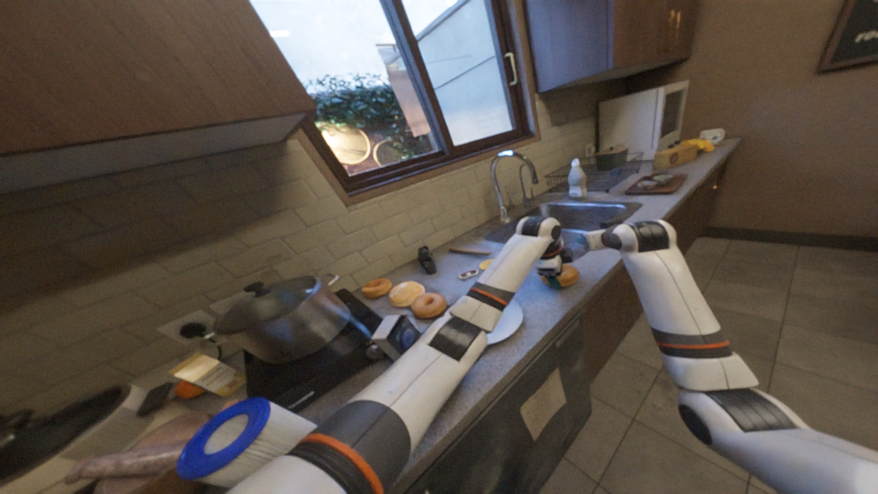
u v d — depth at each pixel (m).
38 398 0.506
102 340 0.538
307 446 0.203
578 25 0.918
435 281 0.799
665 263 0.356
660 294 0.349
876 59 1.077
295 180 0.675
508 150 1.163
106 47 0.276
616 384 1.113
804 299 1.273
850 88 1.159
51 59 0.259
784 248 1.635
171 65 0.307
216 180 0.579
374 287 0.820
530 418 0.580
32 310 0.473
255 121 0.382
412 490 0.364
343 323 0.591
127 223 0.515
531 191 1.205
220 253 0.619
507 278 0.429
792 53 1.196
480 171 1.076
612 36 0.880
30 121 0.261
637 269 0.373
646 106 1.322
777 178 1.495
